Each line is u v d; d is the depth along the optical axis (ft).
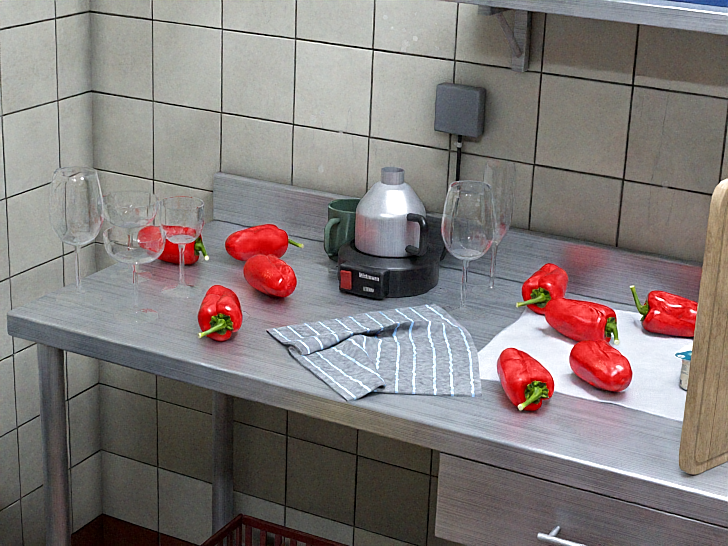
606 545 5.947
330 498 9.057
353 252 7.676
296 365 6.693
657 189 7.448
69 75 8.830
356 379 6.488
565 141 7.616
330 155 8.340
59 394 7.383
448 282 7.863
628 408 6.373
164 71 8.735
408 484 8.739
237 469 9.356
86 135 9.094
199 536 9.688
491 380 6.610
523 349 6.980
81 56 8.898
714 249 5.401
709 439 5.756
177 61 8.669
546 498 6.022
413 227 7.596
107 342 6.922
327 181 8.401
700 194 7.346
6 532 9.129
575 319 6.996
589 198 7.643
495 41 7.646
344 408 6.357
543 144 7.682
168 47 8.671
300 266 8.021
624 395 6.501
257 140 8.553
